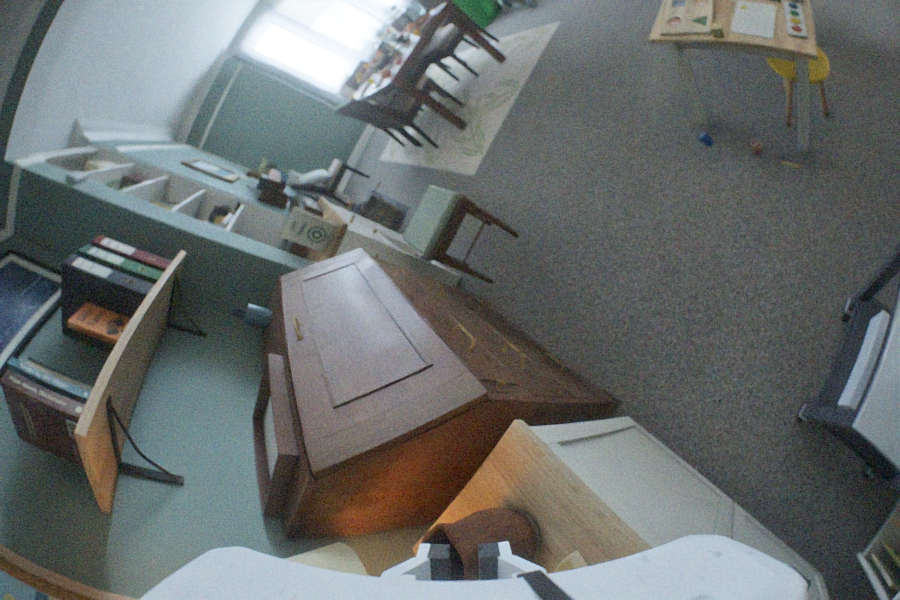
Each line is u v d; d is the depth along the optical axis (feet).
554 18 6.489
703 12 1.751
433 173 8.676
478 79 8.468
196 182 5.442
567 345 4.253
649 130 3.935
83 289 1.509
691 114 3.381
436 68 11.681
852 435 0.903
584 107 5.061
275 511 1.708
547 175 5.387
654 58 3.972
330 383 2.078
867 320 1.016
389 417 1.808
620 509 1.292
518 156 6.128
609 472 1.701
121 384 1.322
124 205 2.505
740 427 2.229
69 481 0.728
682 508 1.521
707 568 0.173
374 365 2.220
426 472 1.969
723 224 2.898
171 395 2.084
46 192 1.571
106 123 4.035
